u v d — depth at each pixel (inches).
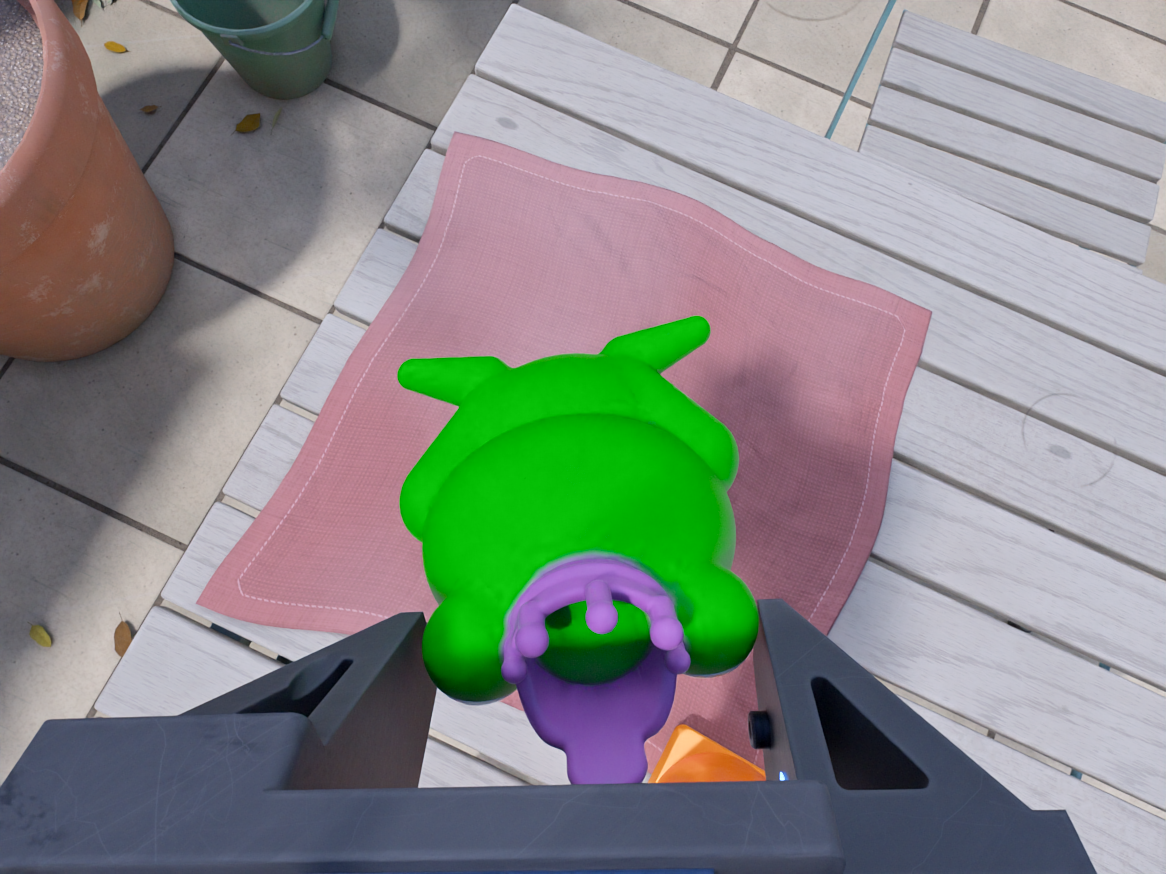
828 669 4.44
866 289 19.69
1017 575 18.22
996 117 33.42
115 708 16.35
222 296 48.46
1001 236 20.43
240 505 45.38
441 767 16.45
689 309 19.30
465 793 2.94
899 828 3.64
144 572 44.15
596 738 4.55
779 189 20.37
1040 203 32.48
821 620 17.60
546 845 2.76
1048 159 33.04
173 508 45.12
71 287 39.21
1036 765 17.19
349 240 49.88
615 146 20.39
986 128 33.24
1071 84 34.07
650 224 19.72
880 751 4.16
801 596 17.71
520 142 20.25
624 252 19.55
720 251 19.74
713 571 4.77
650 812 2.82
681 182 20.25
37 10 33.21
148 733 3.27
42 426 45.79
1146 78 56.84
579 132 20.43
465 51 53.88
